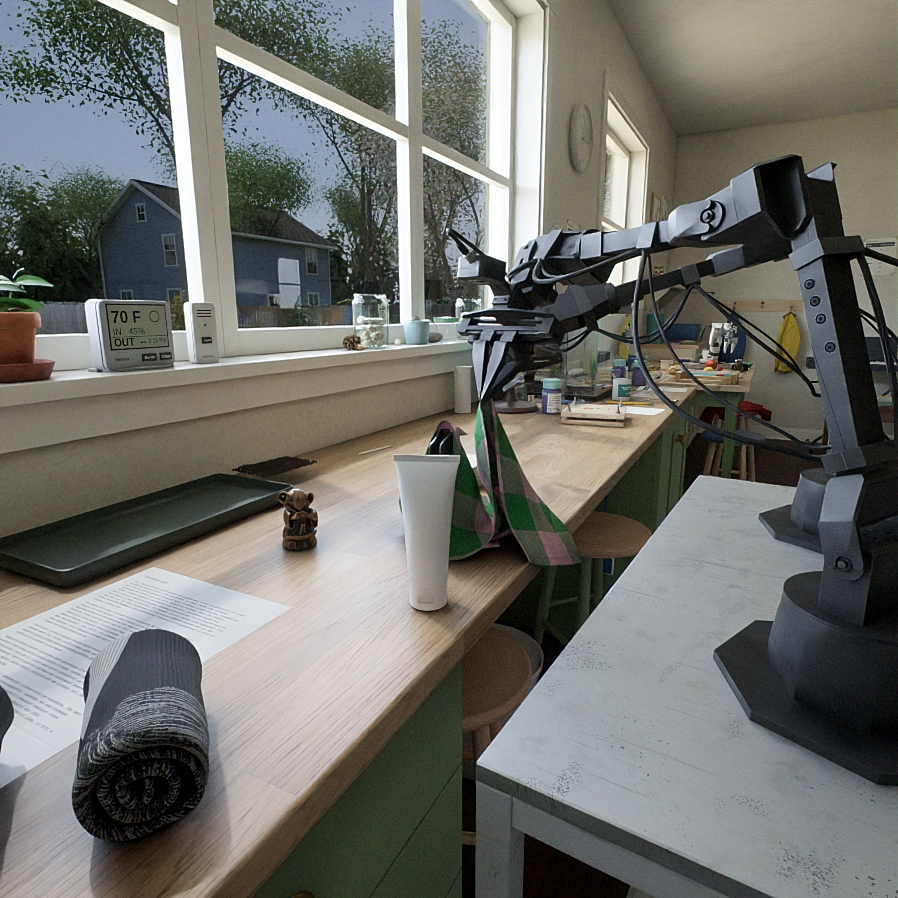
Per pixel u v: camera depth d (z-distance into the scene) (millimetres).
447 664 518
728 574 719
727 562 754
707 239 524
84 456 837
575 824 384
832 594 458
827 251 460
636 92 3622
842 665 440
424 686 483
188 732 329
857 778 403
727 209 502
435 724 550
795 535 821
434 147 1806
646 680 512
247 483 975
